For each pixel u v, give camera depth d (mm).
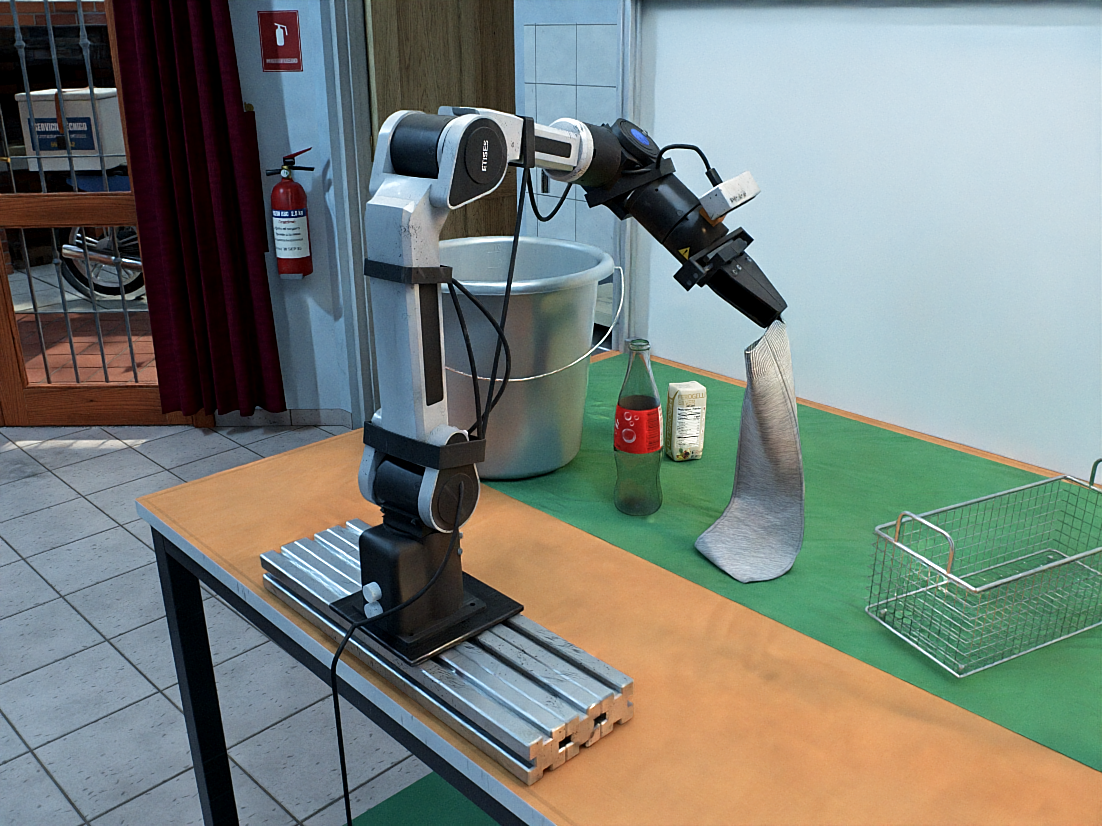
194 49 3246
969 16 1228
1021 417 1313
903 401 1435
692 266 922
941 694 862
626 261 1720
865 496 1231
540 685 827
